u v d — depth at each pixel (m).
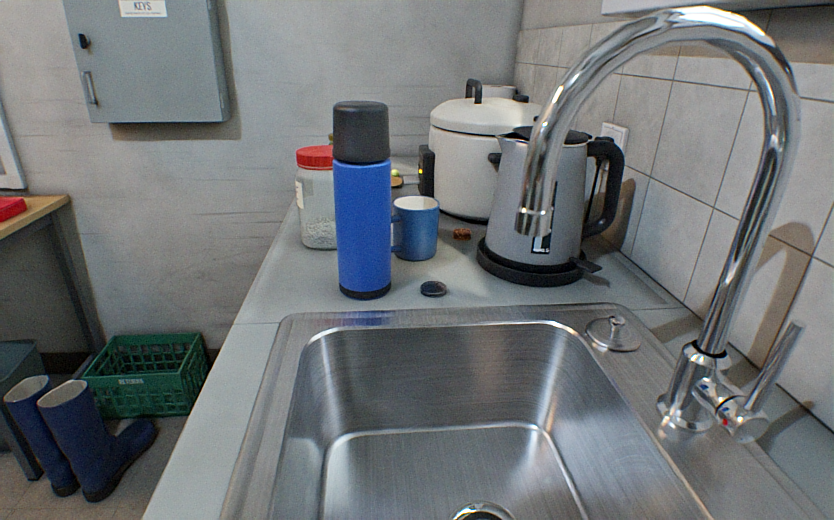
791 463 0.381
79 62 1.154
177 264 1.529
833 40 0.407
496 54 1.352
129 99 1.209
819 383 0.430
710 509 0.339
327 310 0.595
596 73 0.273
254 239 1.521
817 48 0.424
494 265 0.691
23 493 1.194
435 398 0.611
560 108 0.282
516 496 0.533
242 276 1.576
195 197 1.437
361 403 0.601
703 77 0.584
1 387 1.218
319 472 0.533
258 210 1.479
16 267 1.466
